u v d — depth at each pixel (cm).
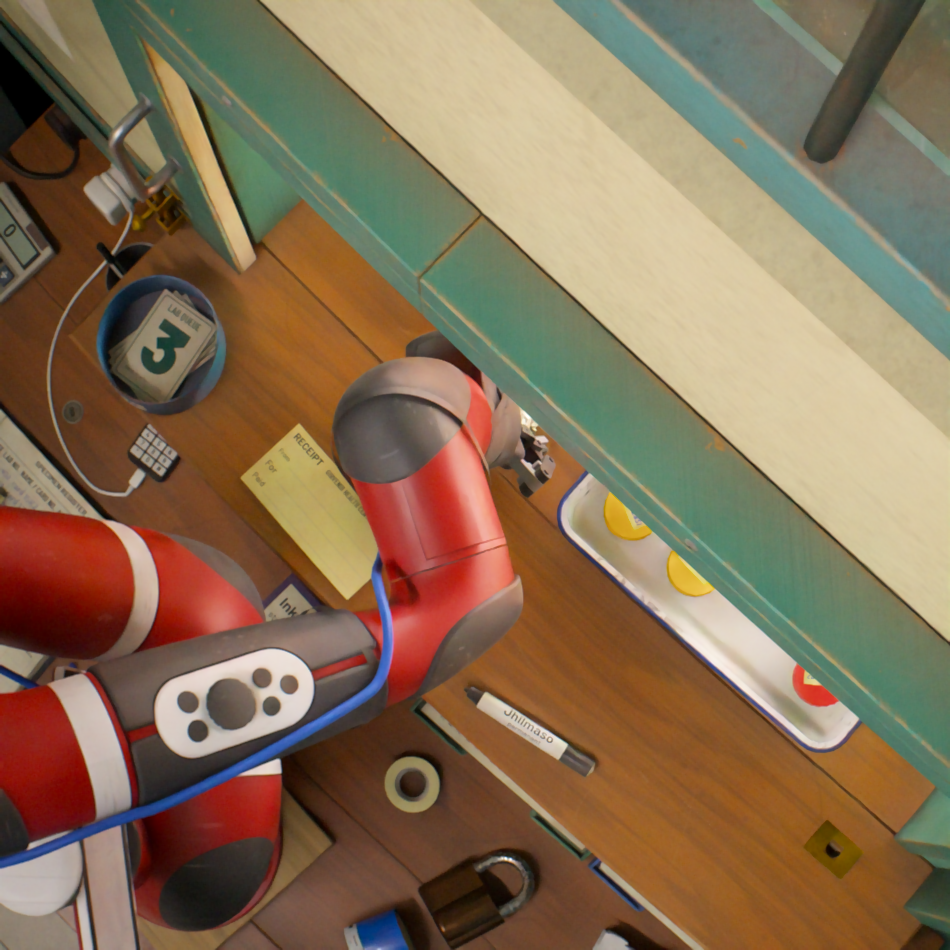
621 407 78.9
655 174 59.2
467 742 160.3
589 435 78.3
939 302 55.6
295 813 155.3
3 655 152.9
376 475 107.1
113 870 109.2
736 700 141.2
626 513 136.7
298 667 98.4
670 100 58.7
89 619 109.1
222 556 127.9
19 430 158.9
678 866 136.8
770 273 58.7
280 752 98.6
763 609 79.3
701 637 141.7
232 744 95.0
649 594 141.6
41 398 161.5
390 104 77.5
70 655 110.9
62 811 87.8
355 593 137.4
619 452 78.3
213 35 79.5
